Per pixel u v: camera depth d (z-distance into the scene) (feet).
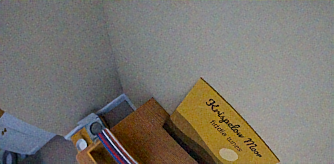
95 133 3.016
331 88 0.167
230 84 0.671
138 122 1.560
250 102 0.611
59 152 2.599
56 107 1.871
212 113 0.878
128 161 0.788
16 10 0.391
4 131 0.821
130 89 2.773
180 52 0.853
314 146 0.278
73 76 1.849
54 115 1.922
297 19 0.216
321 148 0.226
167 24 0.778
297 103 0.355
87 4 1.181
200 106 0.937
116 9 1.168
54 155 2.473
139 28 1.060
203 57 0.722
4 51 0.475
